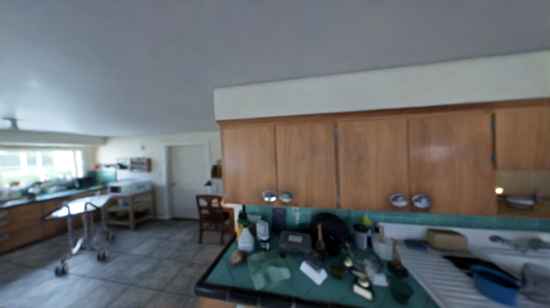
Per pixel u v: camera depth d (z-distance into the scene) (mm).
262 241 896
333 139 785
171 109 1301
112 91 907
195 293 655
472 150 674
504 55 638
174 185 2853
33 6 385
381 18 445
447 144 691
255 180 873
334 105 772
